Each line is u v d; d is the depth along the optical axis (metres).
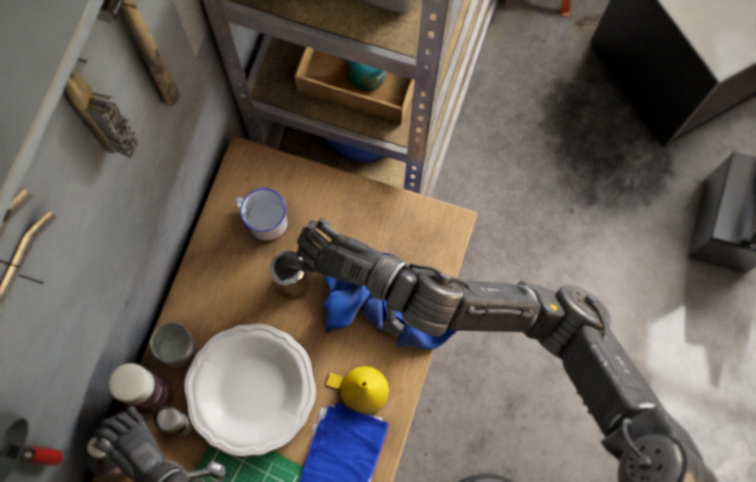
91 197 1.276
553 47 2.932
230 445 1.695
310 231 1.298
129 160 1.368
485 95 2.891
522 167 2.827
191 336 1.729
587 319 1.399
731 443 2.608
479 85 2.900
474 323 1.305
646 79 2.715
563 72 2.909
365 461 1.712
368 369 1.746
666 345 2.680
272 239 1.830
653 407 1.247
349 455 1.715
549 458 2.598
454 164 2.831
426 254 1.825
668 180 2.812
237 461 1.720
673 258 2.748
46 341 1.286
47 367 1.320
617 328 2.694
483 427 2.621
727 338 2.685
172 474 1.435
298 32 1.484
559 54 2.926
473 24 2.346
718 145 2.841
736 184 2.585
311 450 1.719
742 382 2.652
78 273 1.317
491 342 2.685
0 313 1.127
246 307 1.799
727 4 2.463
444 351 2.679
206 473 1.485
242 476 1.712
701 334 2.688
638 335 2.688
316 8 1.490
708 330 2.691
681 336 2.687
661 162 2.828
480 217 2.786
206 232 1.840
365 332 1.785
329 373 1.764
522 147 2.844
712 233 2.560
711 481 1.193
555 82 2.901
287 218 1.838
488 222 2.781
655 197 2.798
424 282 1.246
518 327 1.373
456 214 1.847
